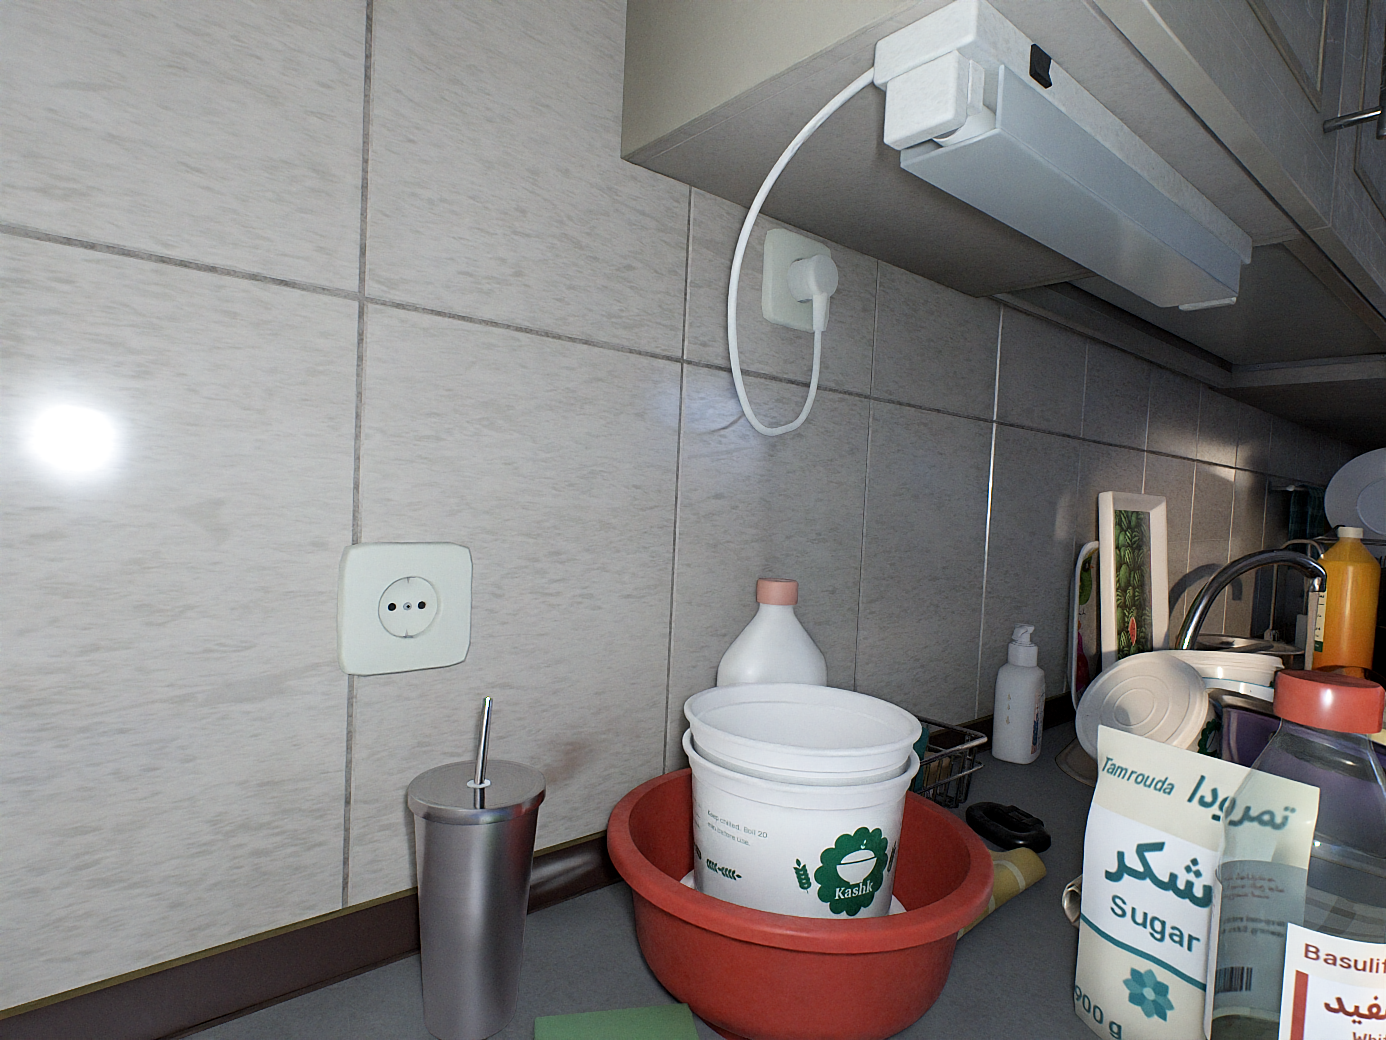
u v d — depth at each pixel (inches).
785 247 26.55
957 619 36.28
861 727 19.74
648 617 24.22
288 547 17.36
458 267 19.52
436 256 19.13
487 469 20.37
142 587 15.64
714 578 25.95
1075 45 15.98
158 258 15.55
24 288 14.20
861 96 18.37
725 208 25.24
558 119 21.09
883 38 15.94
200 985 16.37
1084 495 44.55
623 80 22.38
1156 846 15.99
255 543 16.92
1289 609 77.84
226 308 16.29
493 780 16.88
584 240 21.86
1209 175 21.73
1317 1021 11.55
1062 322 39.27
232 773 16.91
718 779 16.42
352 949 18.26
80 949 15.35
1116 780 17.28
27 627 14.52
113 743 15.49
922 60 15.23
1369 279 30.36
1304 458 78.02
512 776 17.17
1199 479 57.47
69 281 14.61
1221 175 21.69
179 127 15.58
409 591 19.05
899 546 32.84
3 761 14.42
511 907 16.11
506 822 15.69
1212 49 17.04
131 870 15.82
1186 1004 15.29
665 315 23.92
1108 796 17.22
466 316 19.83
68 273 14.59
